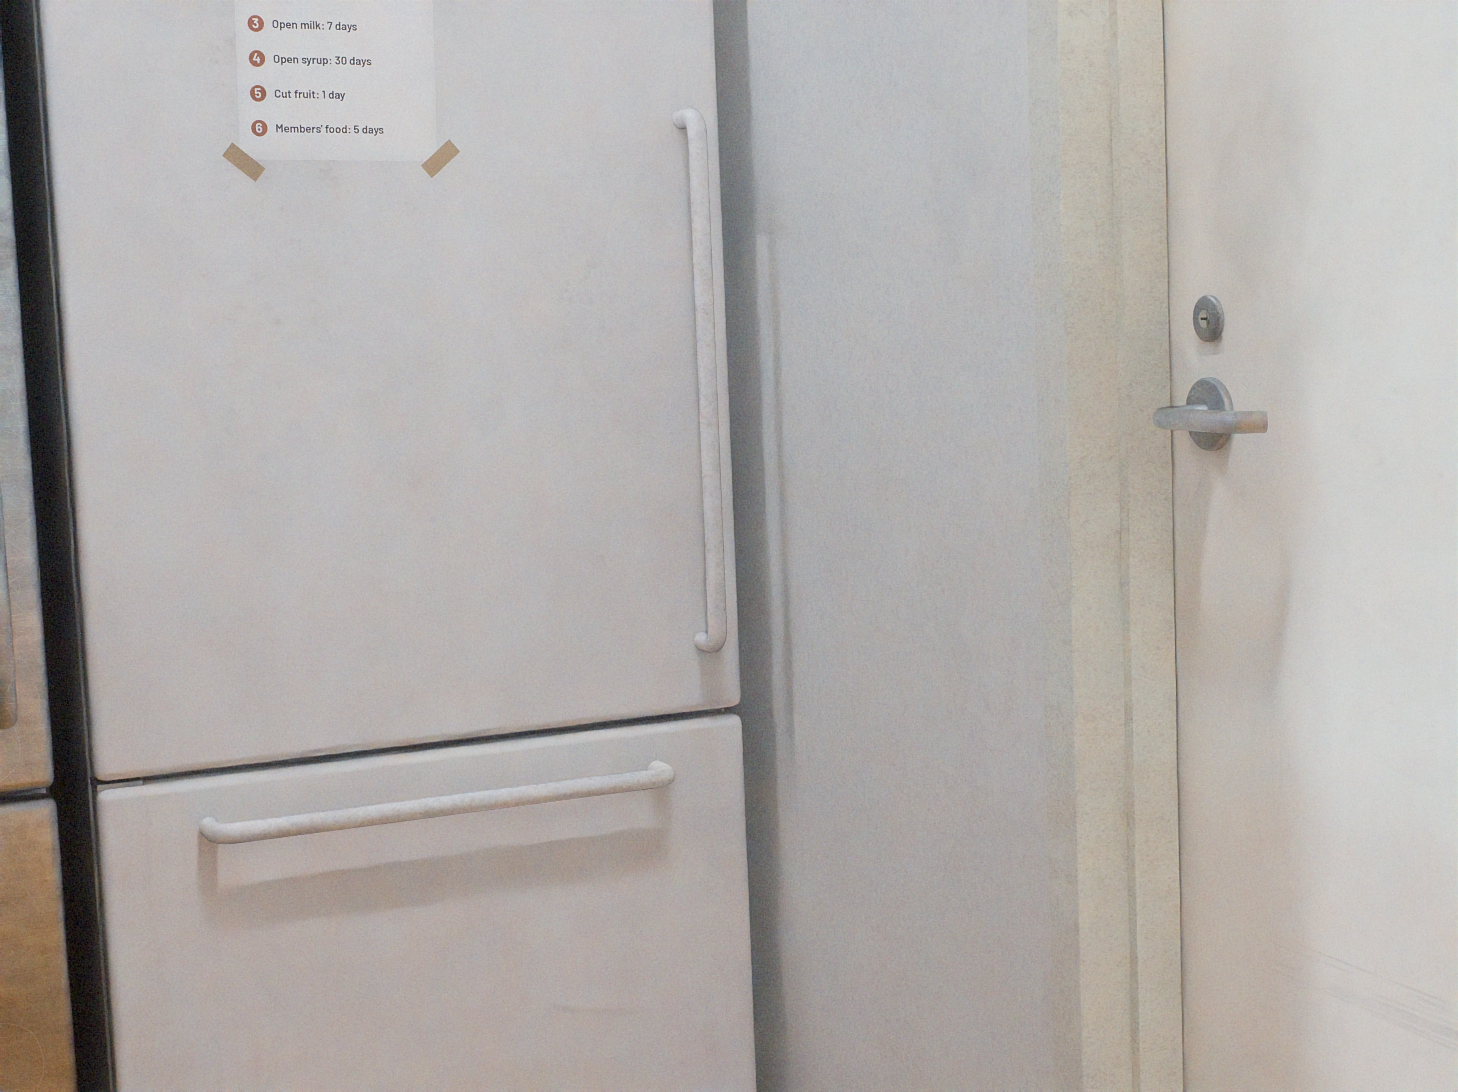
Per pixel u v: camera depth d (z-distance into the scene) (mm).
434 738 2646
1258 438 2064
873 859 2608
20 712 2459
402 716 2627
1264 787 2098
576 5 2638
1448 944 1890
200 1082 2570
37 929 2485
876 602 2550
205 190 2490
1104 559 2178
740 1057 2834
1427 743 1894
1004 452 2278
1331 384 1967
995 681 2330
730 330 2843
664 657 2749
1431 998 1915
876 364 2505
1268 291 2034
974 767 2383
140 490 2490
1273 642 2069
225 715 2547
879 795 2582
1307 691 2030
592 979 2748
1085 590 2172
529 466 2662
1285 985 2093
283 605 2562
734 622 2783
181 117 2474
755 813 2892
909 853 2528
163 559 2506
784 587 2762
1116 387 2167
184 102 2474
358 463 2582
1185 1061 2247
